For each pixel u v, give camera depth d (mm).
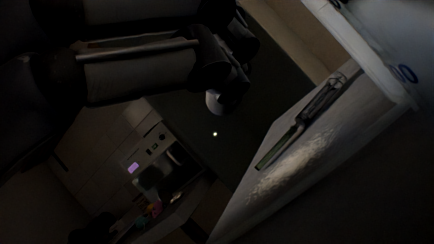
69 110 64
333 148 202
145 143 1024
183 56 77
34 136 59
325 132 244
